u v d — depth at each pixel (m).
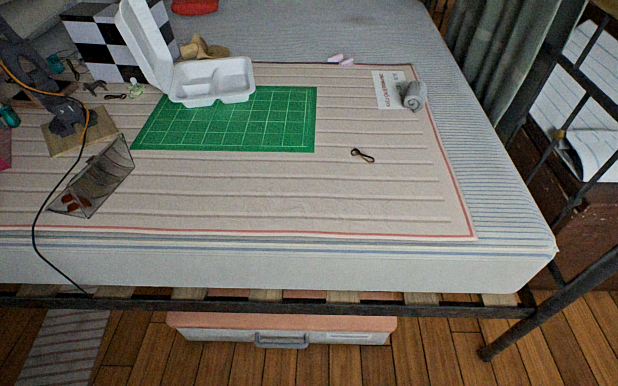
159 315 1.066
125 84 0.984
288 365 0.967
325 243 0.625
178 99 0.847
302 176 0.723
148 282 0.735
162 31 0.999
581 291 0.614
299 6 1.445
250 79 0.917
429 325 1.048
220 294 0.922
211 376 0.947
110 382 0.936
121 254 0.644
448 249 0.623
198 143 0.794
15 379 0.940
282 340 0.960
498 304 0.754
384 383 0.937
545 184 0.911
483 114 0.910
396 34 1.248
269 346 0.886
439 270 0.665
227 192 0.689
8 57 0.711
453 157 0.774
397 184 0.707
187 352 0.990
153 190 0.692
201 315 0.881
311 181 0.712
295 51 1.147
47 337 1.017
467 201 0.681
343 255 0.632
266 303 0.742
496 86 0.895
